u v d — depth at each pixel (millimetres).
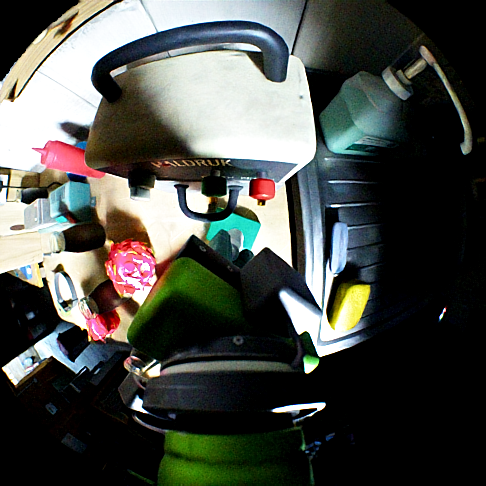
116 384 931
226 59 83
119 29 68
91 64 106
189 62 85
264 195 124
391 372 1118
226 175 149
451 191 327
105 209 320
